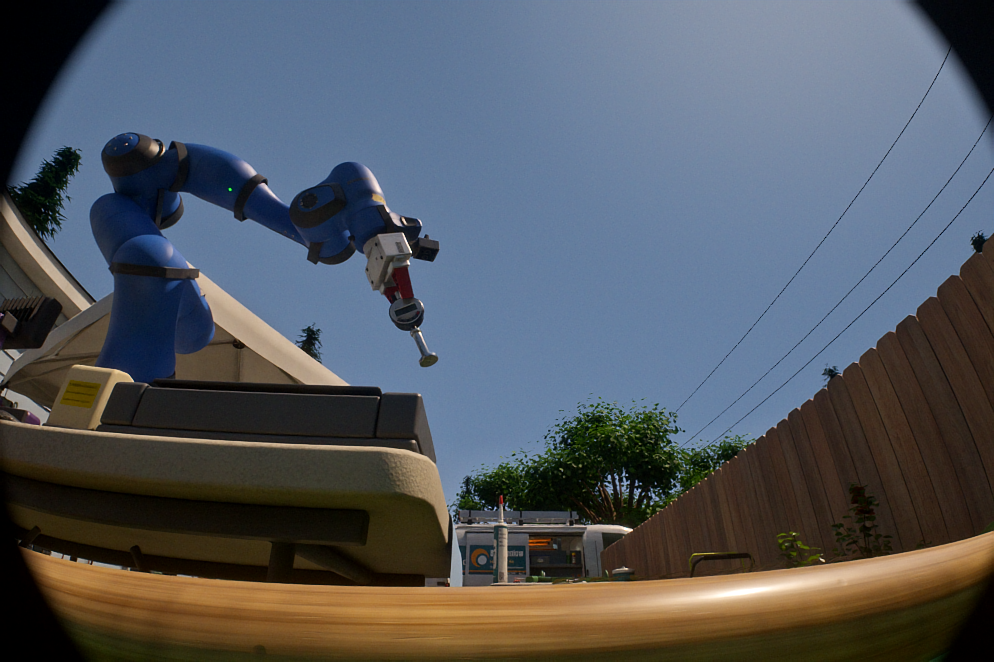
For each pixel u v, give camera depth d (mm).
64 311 3773
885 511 2042
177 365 3541
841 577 99
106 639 76
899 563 101
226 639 80
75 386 447
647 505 15096
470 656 83
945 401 1751
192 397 424
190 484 353
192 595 88
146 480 351
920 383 1892
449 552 616
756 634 87
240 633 81
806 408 2712
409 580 805
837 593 94
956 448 1676
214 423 412
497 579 1539
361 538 382
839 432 2412
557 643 85
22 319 550
